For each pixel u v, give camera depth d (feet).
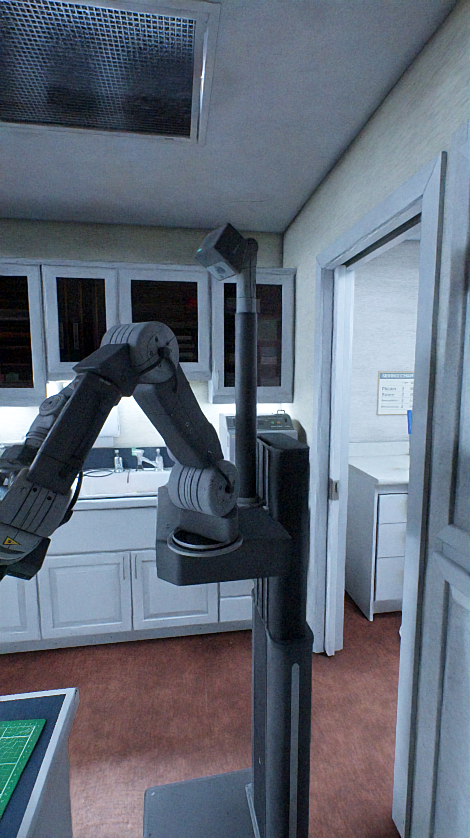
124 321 7.394
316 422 6.629
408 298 9.299
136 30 3.552
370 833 4.289
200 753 5.190
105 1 3.244
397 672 6.586
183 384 2.093
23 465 2.542
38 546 1.828
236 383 3.039
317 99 4.431
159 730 5.523
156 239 8.313
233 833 3.598
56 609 6.817
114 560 6.854
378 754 5.174
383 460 9.081
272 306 8.815
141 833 4.290
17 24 3.497
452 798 3.306
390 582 7.833
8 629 6.736
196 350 8.372
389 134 4.328
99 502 6.655
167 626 7.135
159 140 5.185
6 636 6.721
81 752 5.204
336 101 4.464
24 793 2.032
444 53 3.430
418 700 3.980
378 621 7.933
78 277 7.195
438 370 3.488
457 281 3.136
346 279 6.363
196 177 6.205
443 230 3.483
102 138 5.151
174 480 2.391
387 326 9.298
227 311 7.910
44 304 7.170
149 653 7.035
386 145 4.393
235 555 2.464
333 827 4.345
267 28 3.515
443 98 3.453
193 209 7.426
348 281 6.371
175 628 7.464
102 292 7.991
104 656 6.961
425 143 3.711
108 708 5.885
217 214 7.663
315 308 6.578
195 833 3.598
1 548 1.608
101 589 6.879
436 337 3.599
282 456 2.820
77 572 6.783
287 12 3.359
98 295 7.578
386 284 9.179
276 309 8.836
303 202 7.123
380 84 4.201
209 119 4.781
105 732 5.493
